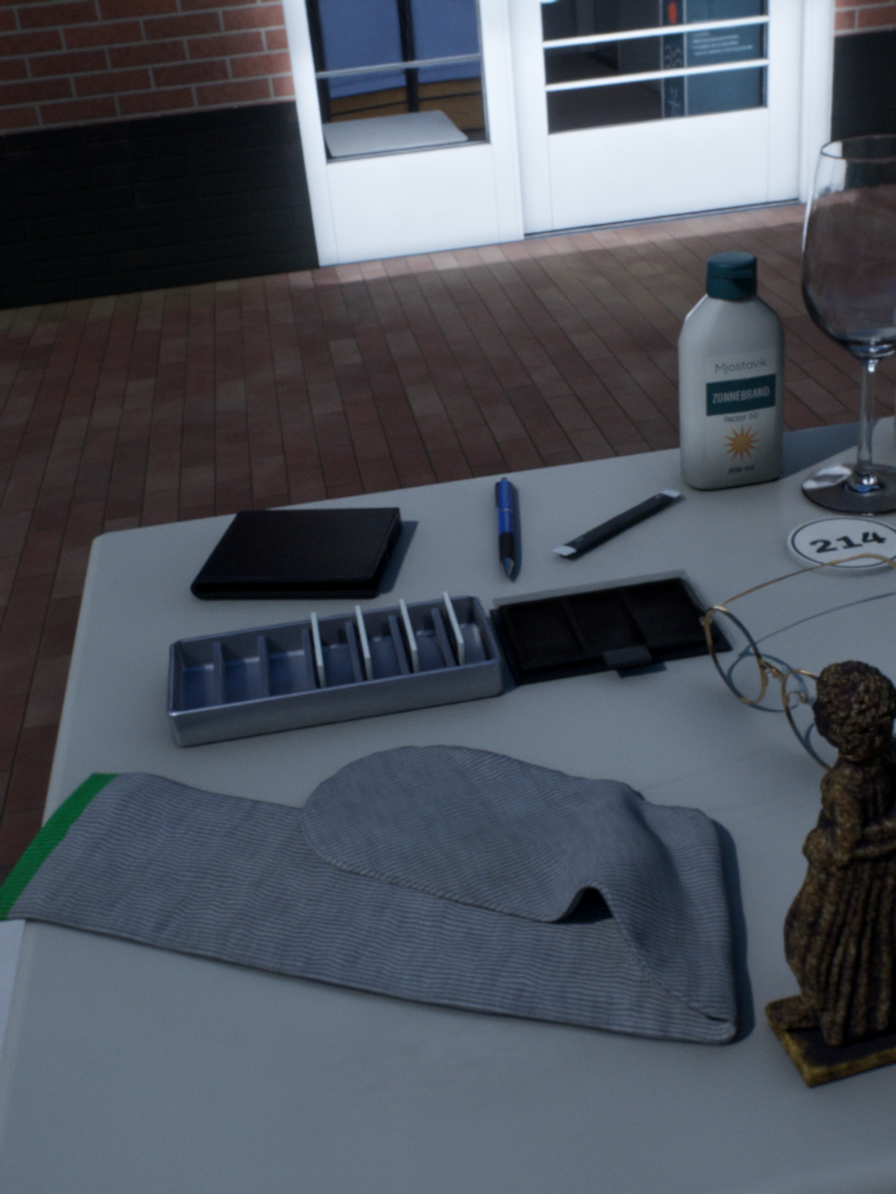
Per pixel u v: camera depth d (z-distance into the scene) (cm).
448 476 273.3
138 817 63.0
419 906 56.5
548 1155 45.8
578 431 287.8
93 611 82.8
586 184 427.7
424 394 315.5
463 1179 45.3
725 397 86.7
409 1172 45.7
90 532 264.9
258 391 327.3
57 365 358.9
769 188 437.7
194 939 56.1
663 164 428.7
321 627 75.2
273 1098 49.0
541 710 69.2
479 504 91.3
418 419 302.0
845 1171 44.4
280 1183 45.8
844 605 75.6
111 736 70.6
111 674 76.1
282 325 372.3
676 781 63.1
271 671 74.3
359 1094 48.8
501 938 54.4
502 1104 47.8
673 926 52.0
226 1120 48.3
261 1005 53.0
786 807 60.7
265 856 60.2
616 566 82.0
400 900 56.9
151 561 88.2
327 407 313.7
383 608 75.5
